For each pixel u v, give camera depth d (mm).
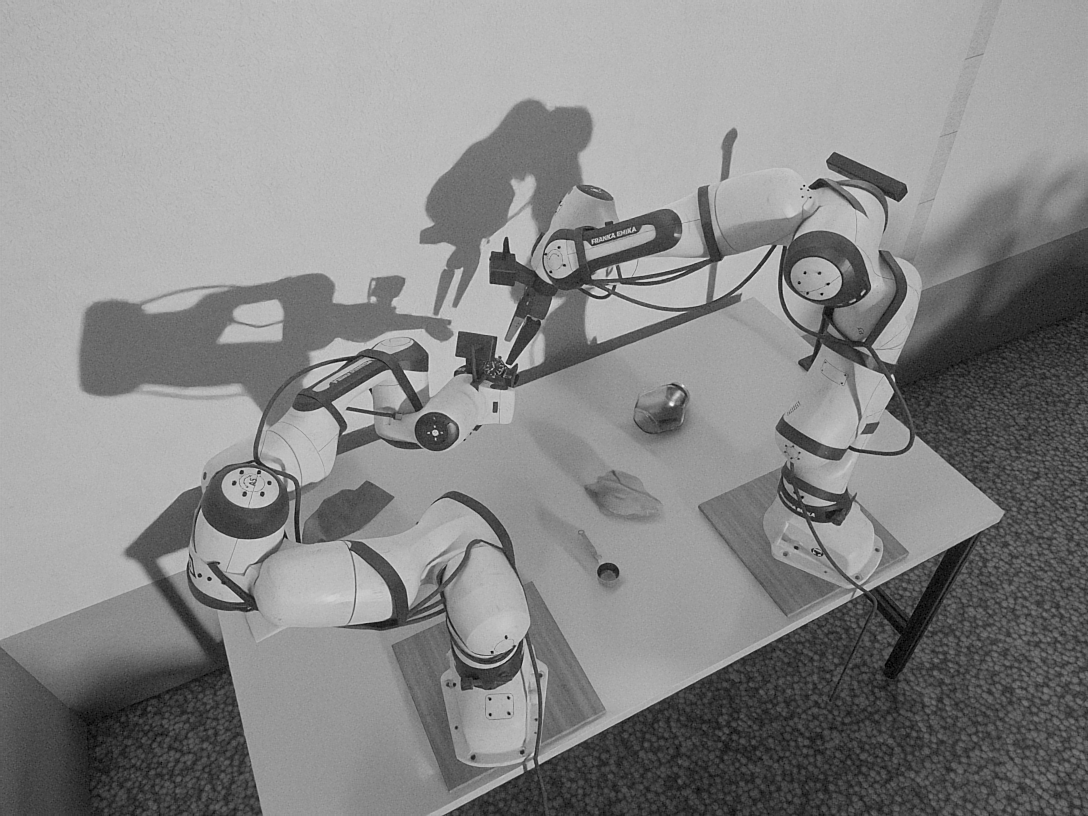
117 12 1140
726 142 1770
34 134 1194
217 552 975
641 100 1606
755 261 2068
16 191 1233
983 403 2751
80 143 1228
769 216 1098
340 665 1429
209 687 2185
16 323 1364
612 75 1542
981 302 2688
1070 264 2778
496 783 1286
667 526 1598
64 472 1596
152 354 1510
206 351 1555
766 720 2028
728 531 1567
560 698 1349
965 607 2215
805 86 1763
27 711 1836
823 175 1969
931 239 2334
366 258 1573
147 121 1248
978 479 2523
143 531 1781
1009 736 1964
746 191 1110
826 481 1376
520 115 1514
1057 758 1921
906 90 1902
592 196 1333
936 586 1787
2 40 1105
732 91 1688
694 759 1971
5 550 1657
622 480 1639
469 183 1562
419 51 1356
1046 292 2835
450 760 1287
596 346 2020
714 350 1960
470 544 1106
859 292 1073
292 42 1263
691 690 2096
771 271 2121
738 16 1576
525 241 1711
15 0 1083
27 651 1867
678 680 1371
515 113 1507
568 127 1575
